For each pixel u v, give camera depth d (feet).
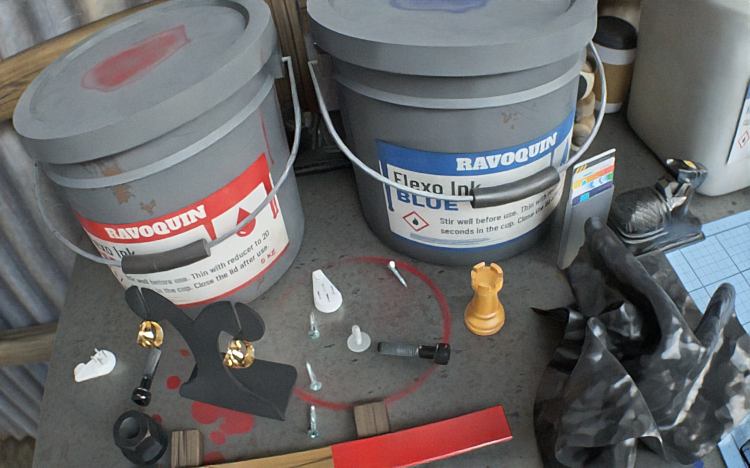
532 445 1.134
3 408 3.683
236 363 1.095
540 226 1.494
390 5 1.217
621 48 1.712
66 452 1.227
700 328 1.072
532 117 1.175
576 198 1.295
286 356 1.392
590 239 1.269
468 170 1.252
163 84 1.091
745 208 1.526
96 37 1.401
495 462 1.121
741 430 1.021
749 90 1.255
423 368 1.319
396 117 1.204
